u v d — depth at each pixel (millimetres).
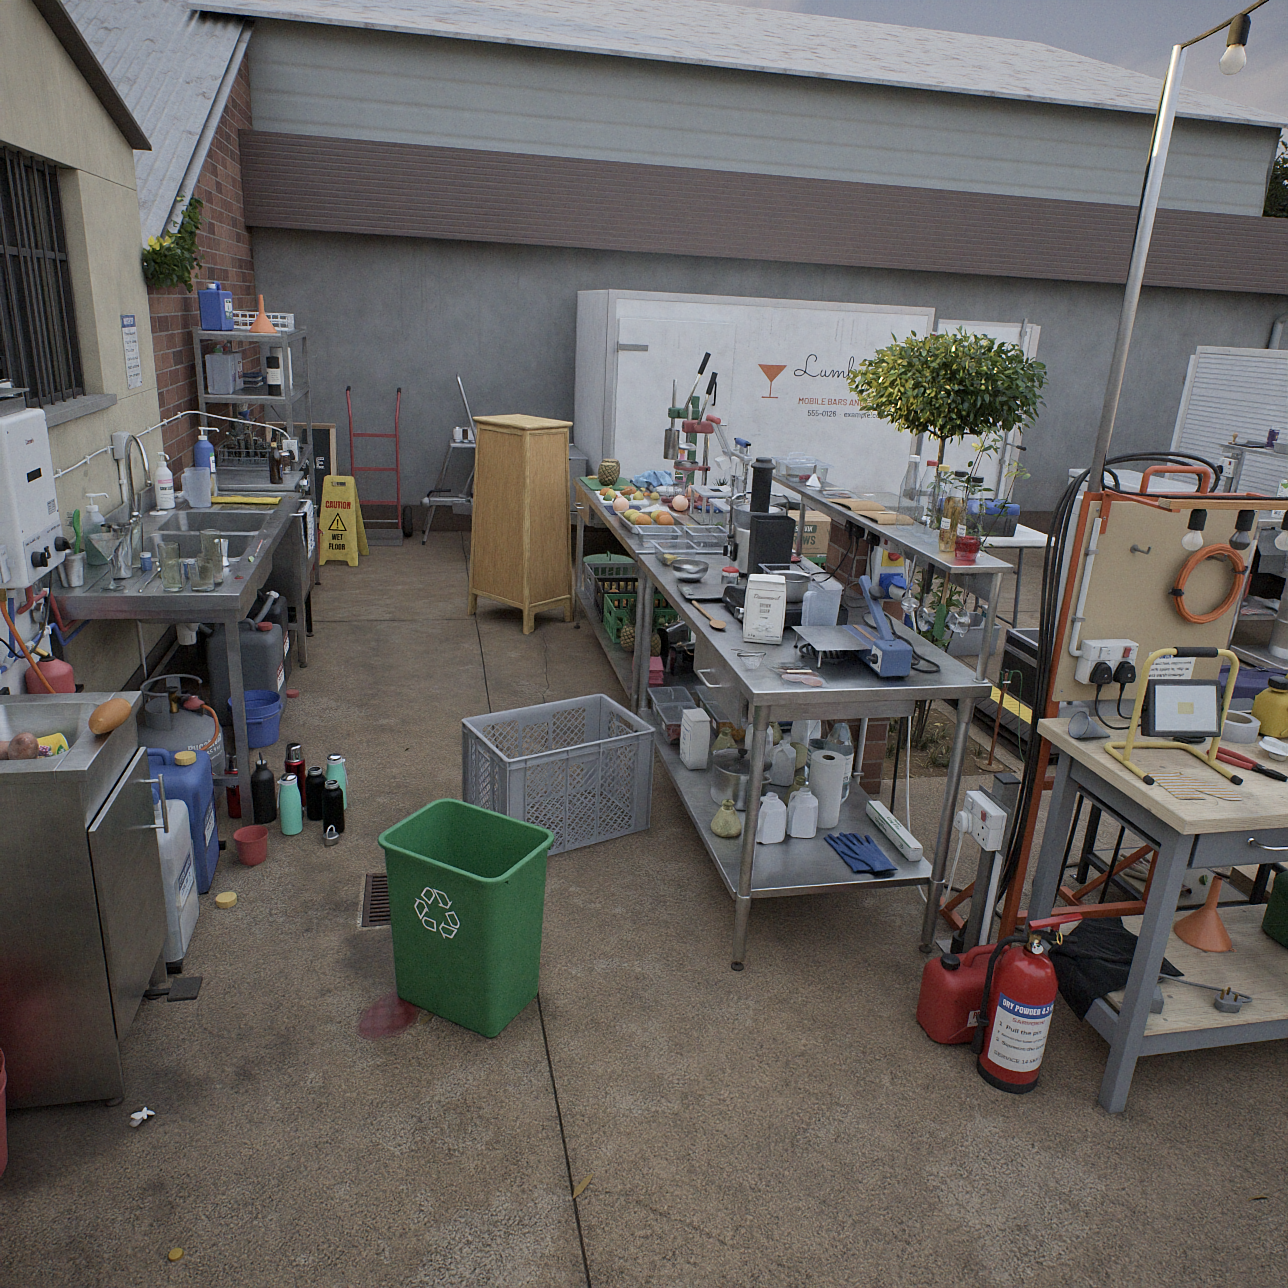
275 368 5250
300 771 3646
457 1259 1989
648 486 5465
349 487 6969
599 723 3890
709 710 4052
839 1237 2081
